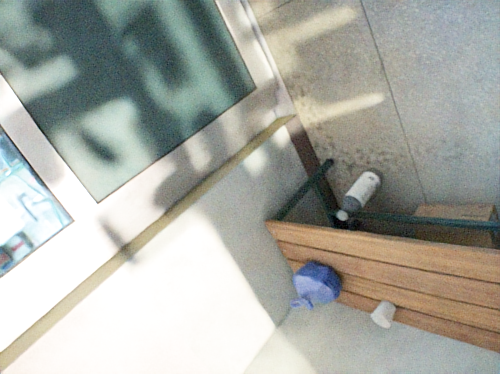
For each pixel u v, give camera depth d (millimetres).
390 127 1228
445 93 1032
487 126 1006
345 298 1265
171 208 1232
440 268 860
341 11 1088
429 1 907
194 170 1245
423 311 1010
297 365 1233
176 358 1135
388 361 1090
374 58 1112
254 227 1335
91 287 997
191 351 1170
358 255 1051
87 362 957
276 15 1252
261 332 1369
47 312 994
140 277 1053
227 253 1256
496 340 879
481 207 1161
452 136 1099
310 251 1223
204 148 1270
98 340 977
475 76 946
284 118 1509
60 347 912
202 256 1189
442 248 818
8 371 834
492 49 877
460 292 863
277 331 1404
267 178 1372
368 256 1022
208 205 1199
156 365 1091
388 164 1332
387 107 1188
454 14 887
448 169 1179
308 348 1271
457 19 889
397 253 931
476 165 1103
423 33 970
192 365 1174
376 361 1109
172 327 1124
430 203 1315
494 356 945
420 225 1279
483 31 866
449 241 1234
